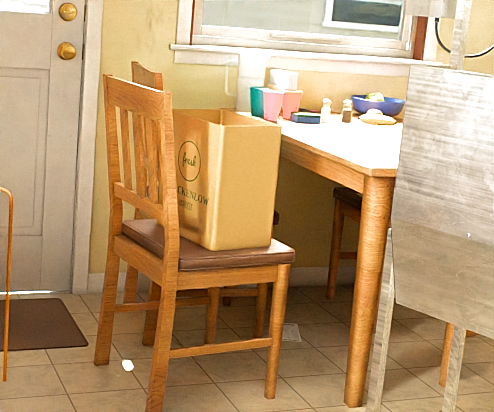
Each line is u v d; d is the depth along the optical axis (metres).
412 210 2.257
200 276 2.662
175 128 2.843
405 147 2.261
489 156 2.090
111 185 2.892
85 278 3.670
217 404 2.805
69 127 3.529
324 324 3.589
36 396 2.750
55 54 3.449
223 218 2.698
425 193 2.227
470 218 2.137
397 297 2.386
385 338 2.403
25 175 3.512
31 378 2.871
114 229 2.929
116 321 3.422
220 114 3.006
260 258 2.730
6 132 3.451
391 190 2.730
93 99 3.523
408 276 2.331
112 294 2.976
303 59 3.808
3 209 3.510
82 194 3.590
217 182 2.662
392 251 2.344
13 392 2.763
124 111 2.735
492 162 2.085
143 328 3.376
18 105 3.445
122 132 2.774
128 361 3.067
